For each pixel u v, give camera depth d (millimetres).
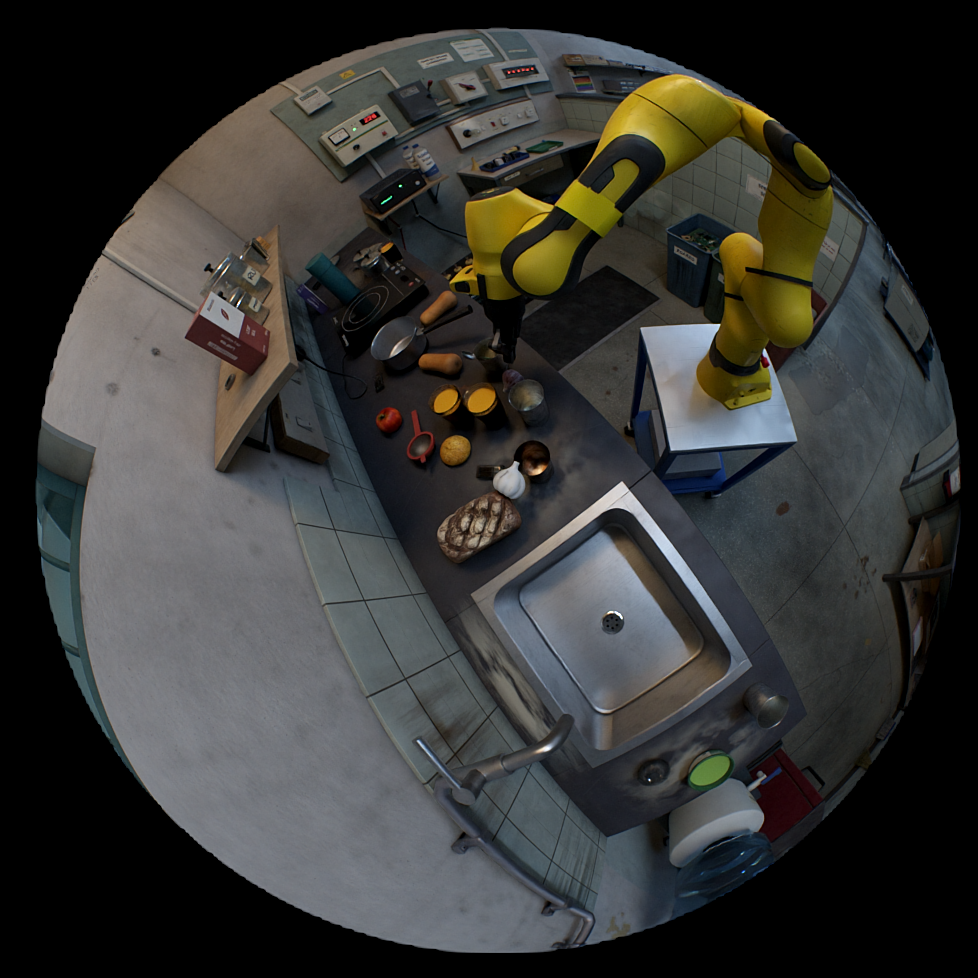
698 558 511
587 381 1554
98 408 148
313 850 113
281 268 515
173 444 286
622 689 629
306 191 913
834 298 693
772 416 574
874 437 873
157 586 182
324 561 459
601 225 234
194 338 250
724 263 371
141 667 114
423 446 757
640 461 588
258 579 329
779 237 208
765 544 1093
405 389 832
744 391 578
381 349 845
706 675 486
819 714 710
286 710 239
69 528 109
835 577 893
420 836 215
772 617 1002
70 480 108
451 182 1301
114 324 169
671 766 414
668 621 635
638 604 669
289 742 210
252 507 392
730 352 490
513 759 256
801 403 1118
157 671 130
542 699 541
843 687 683
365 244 1225
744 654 429
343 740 268
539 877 218
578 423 648
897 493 743
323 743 244
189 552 247
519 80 636
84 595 77
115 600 120
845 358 1001
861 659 671
